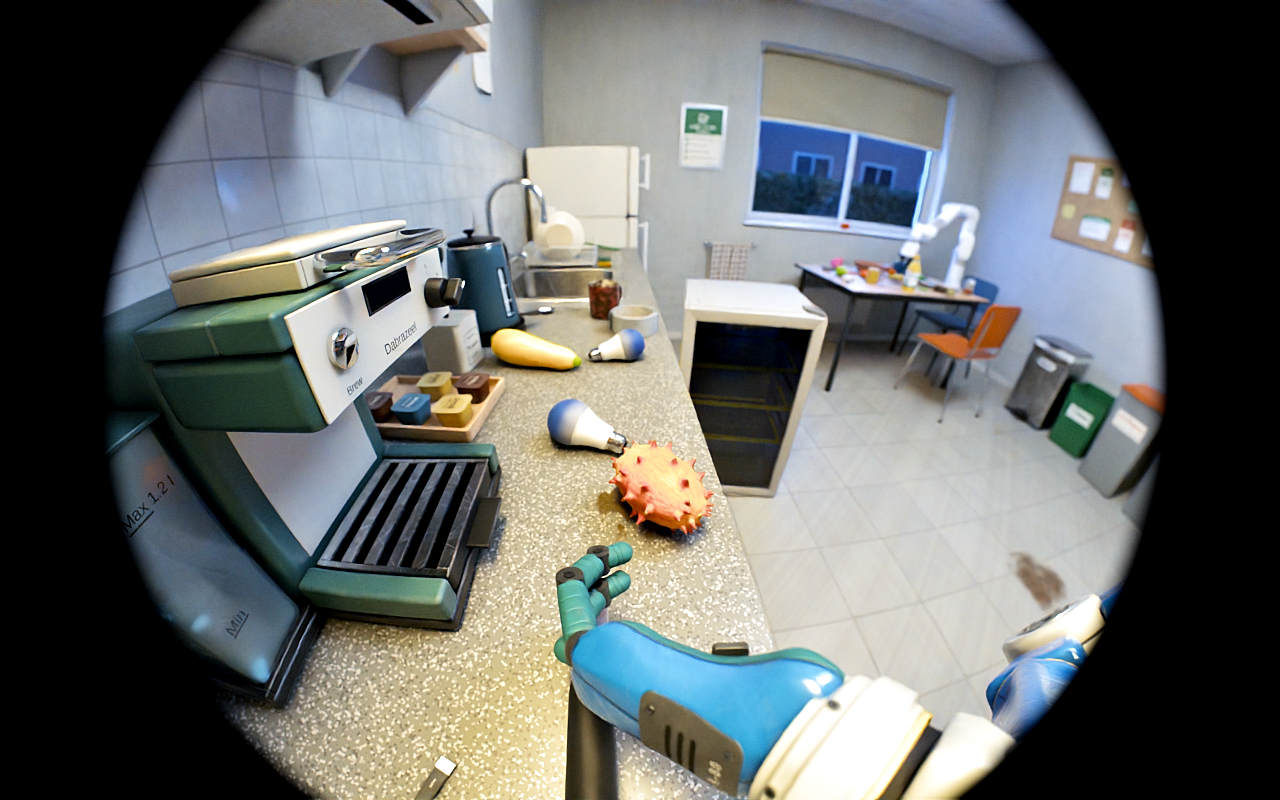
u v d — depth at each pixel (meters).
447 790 0.155
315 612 0.230
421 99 0.677
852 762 0.061
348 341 0.167
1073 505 1.308
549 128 2.300
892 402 2.250
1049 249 1.943
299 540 0.232
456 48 0.628
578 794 0.123
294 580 0.221
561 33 1.988
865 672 0.874
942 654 0.872
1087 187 1.535
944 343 2.071
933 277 2.935
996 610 0.959
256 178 0.351
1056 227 1.847
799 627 1.030
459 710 0.202
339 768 0.149
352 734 0.172
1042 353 1.862
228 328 0.120
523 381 0.622
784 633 1.017
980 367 2.685
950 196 2.565
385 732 0.179
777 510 1.479
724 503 0.386
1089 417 1.517
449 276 0.706
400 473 0.343
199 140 0.254
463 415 0.481
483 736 0.189
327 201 0.498
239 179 0.325
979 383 2.503
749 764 0.082
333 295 0.159
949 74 2.062
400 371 0.650
